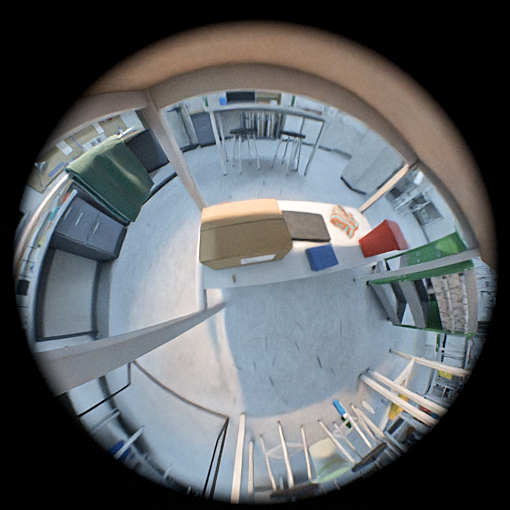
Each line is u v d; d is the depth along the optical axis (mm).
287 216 459
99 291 557
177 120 917
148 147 836
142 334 98
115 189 95
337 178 1186
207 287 378
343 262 418
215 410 352
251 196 920
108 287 592
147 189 186
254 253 284
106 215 492
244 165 1142
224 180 1015
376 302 622
